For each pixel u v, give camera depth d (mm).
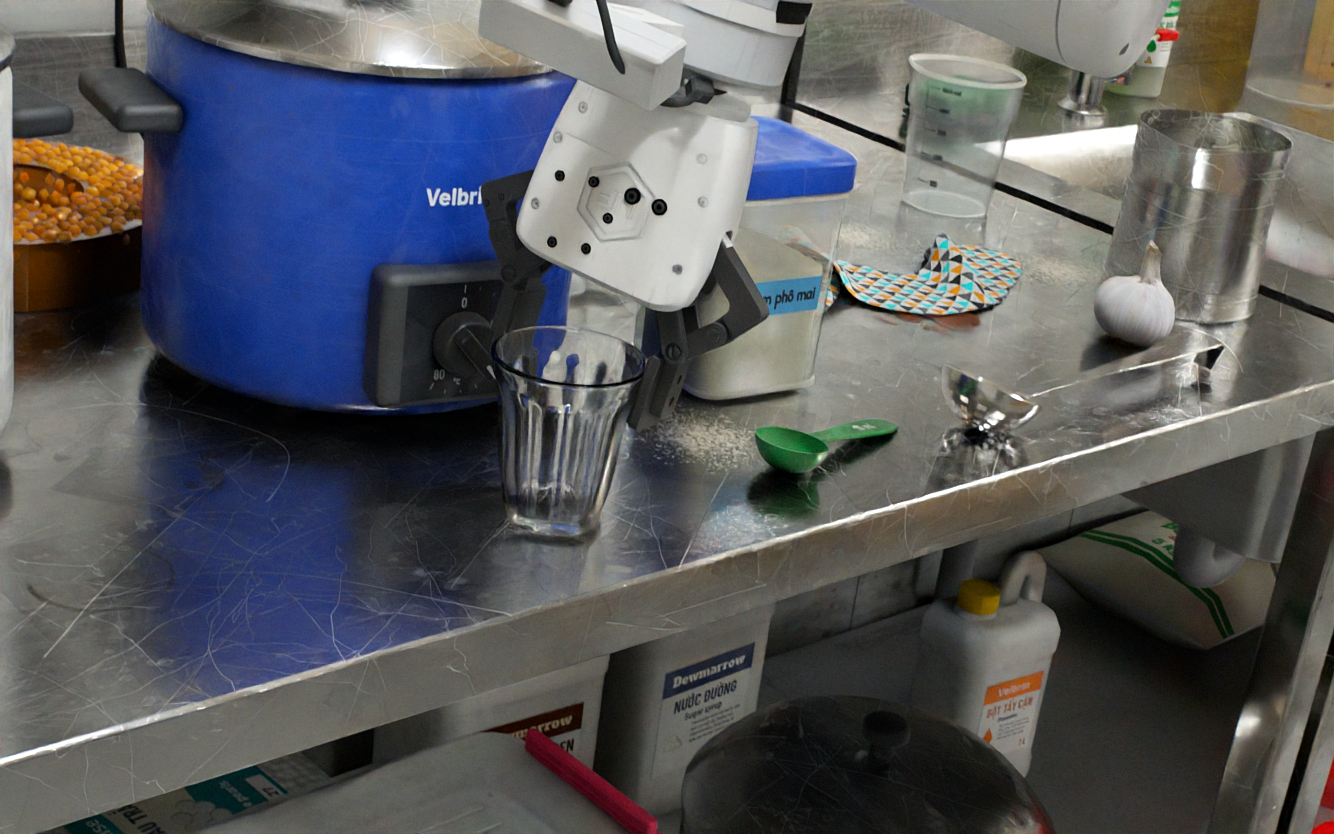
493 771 1374
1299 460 1657
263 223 1045
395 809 1319
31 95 1024
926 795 1559
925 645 2004
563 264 990
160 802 1577
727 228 977
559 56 854
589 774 1351
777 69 953
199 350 1091
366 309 1059
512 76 1039
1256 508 1681
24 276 1189
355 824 1299
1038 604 2015
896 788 1559
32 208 1309
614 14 854
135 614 895
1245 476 1682
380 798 1329
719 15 920
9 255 979
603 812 1342
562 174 981
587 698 1794
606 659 1790
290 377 1074
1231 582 2384
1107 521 2665
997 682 1978
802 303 1207
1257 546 1691
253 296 1062
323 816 1302
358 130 1019
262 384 1079
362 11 1035
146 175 1108
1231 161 1414
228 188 1046
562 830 1321
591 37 840
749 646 1929
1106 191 2030
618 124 965
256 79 1017
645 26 850
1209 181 1421
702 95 932
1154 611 2352
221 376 1088
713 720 1934
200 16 1034
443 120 1029
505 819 1325
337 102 1014
